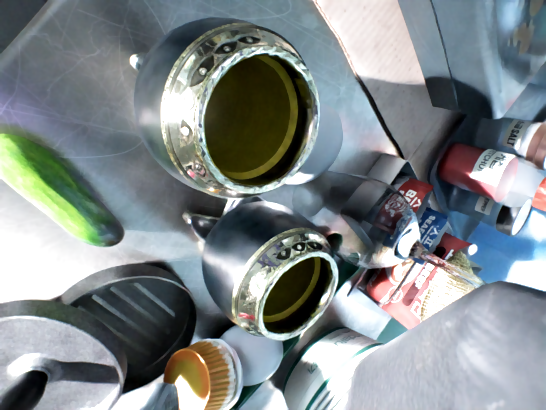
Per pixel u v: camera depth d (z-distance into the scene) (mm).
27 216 212
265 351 329
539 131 432
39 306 206
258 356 324
